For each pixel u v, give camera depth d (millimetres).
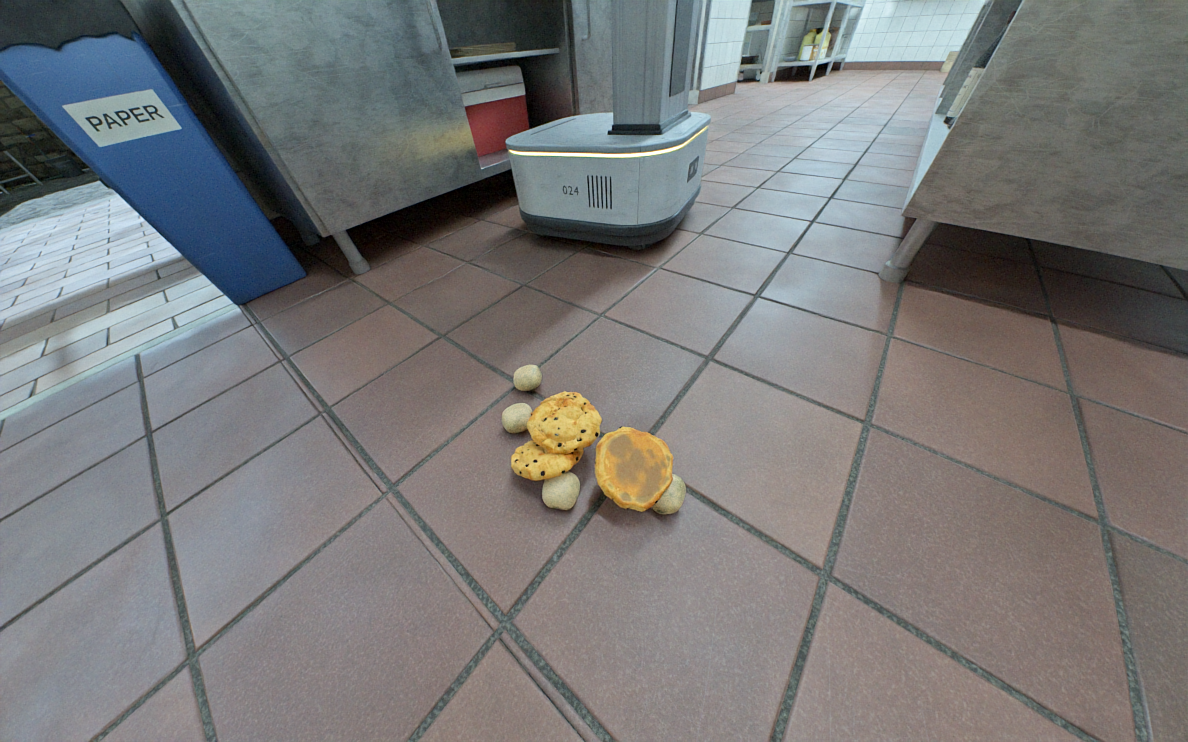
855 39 4362
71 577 393
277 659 322
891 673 280
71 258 1396
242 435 538
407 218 1250
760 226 941
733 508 393
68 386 687
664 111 710
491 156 1170
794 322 626
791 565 346
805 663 291
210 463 503
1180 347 509
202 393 624
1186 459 380
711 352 589
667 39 613
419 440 501
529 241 992
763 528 374
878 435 443
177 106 638
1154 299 599
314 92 663
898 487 392
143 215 671
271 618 348
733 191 1167
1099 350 517
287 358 684
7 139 4181
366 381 607
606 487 354
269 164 715
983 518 359
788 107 2426
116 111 583
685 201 867
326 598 358
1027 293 638
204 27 520
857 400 487
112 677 317
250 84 590
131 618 356
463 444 489
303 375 639
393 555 386
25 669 325
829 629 306
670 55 648
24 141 4298
